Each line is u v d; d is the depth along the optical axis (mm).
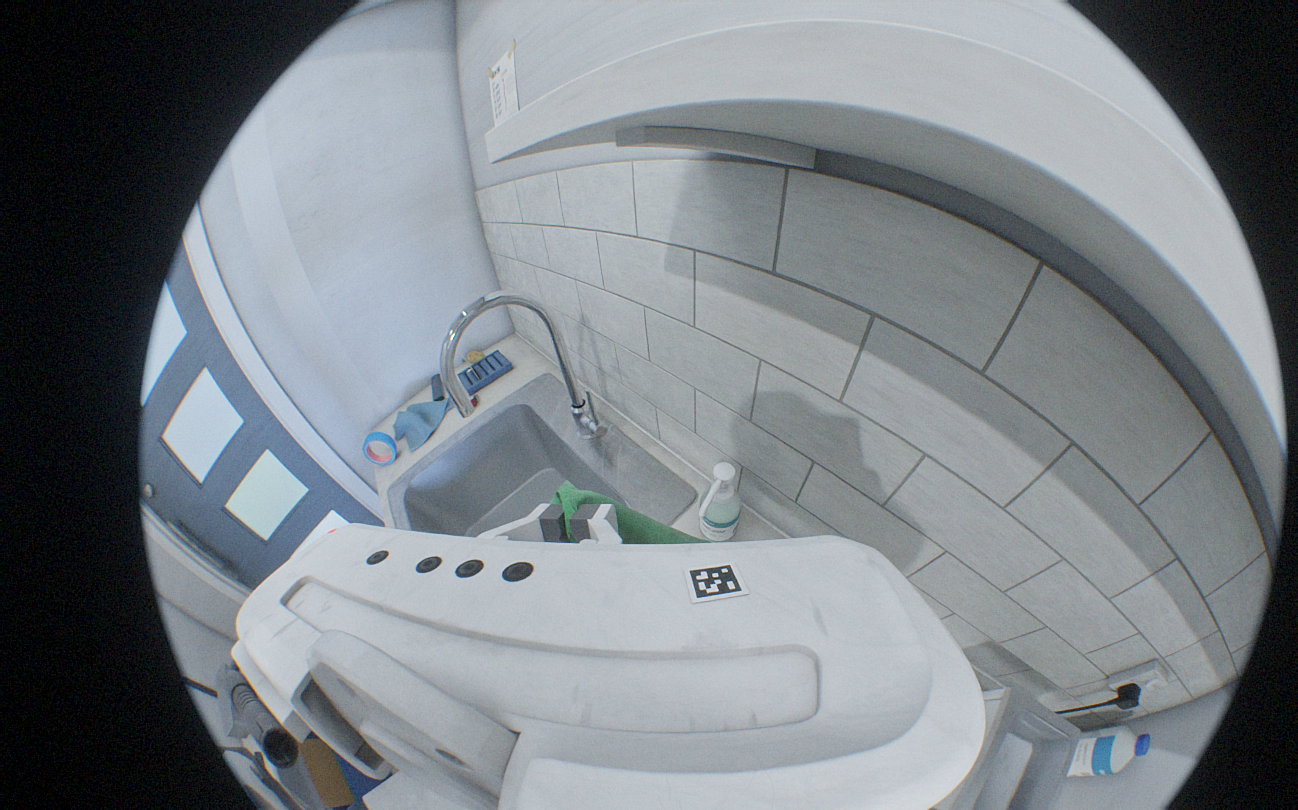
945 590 343
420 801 186
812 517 458
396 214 429
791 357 316
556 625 52
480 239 673
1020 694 196
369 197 336
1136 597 122
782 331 303
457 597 55
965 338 186
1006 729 175
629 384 597
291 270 249
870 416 292
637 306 433
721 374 406
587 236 402
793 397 348
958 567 308
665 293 379
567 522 120
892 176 153
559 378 788
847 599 59
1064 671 225
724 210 252
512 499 836
